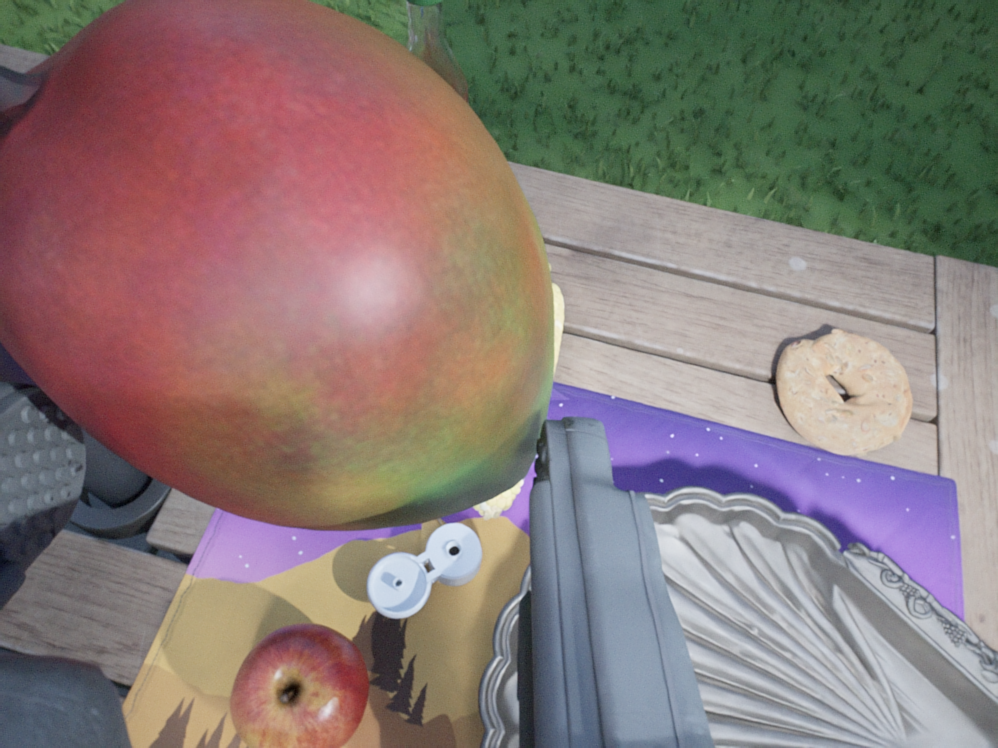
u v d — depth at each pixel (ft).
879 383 1.631
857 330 1.806
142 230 0.275
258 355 0.282
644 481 1.592
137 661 1.386
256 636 1.411
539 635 0.272
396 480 0.348
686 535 1.419
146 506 1.525
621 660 0.254
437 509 0.420
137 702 1.349
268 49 0.292
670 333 1.783
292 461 0.314
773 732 1.295
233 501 0.349
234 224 0.273
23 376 1.148
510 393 0.369
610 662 0.253
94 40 0.304
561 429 0.399
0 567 0.383
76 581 1.453
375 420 0.311
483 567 1.489
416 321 0.301
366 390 0.300
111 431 0.320
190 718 1.340
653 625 0.271
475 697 1.373
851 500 1.589
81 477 0.456
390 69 0.324
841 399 1.632
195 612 1.429
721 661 1.342
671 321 1.800
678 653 0.261
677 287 1.851
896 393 1.615
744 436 1.655
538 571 0.302
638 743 0.226
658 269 1.908
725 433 1.657
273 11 0.312
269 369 0.284
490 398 0.352
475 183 0.331
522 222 0.369
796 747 1.292
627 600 0.282
